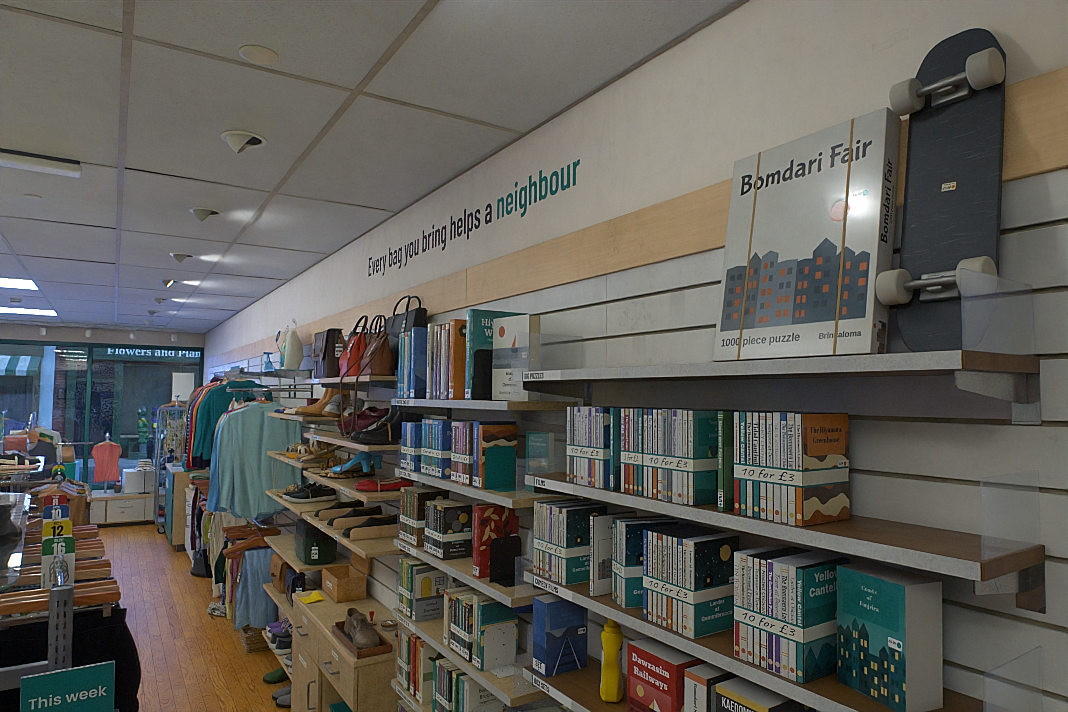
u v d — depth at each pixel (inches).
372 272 143.38
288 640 154.56
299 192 118.18
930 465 43.94
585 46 67.77
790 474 44.57
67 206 127.27
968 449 41.98
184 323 343.59
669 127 67.52
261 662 176.63
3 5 59.85
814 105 53.33
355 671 101.25
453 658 82.66
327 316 172.03
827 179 47.86
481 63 71.43
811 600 43.78
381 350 111.41
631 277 70.51
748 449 47.63
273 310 230.90
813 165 49.17
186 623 205.36
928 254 41.89
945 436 43.22
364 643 103.89
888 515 46.20
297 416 143.10
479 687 80.96
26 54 69.02
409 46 67.98
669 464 54.24
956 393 42.75
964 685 41.44
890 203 44.52
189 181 112.23
